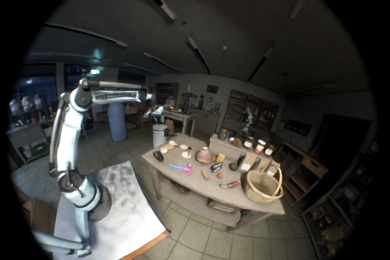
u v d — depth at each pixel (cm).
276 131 247.1
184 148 73.3
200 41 105.4
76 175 8.5
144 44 110.2
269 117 240.9
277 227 41.6
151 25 59.9
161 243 37.2
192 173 49.2
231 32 65.3
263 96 236.3
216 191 38.9
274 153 192.2
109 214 14.8
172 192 77.4
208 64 206.8
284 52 50.0
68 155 7.1
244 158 53.2
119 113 143.5
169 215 67.1
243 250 30.6
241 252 29.1
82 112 11.4
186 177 45.4
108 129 199.6
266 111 246.0
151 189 92.2
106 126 213.5
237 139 63.3
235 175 51.9
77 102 7.9
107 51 91.7
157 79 403.6
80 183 9.2
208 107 316.7
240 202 32.3
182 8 35.6
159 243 36.6
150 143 195.0
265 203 29.4
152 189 92.7
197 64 221.7
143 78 371.2
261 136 253.3
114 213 16.3
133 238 11.8
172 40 106.9
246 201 32.5
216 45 108.7
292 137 142.8
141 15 36.1
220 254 31.1
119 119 148.4
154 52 152.5
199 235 50.6
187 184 40.9
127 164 42.2
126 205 21.7
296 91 104.5
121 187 27.9
